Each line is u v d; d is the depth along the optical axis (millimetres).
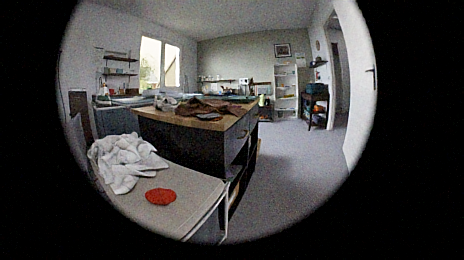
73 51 1020
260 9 2431
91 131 1229
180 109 535
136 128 1897
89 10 1144
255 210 596
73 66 1054
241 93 3905
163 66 3195
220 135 437
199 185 327
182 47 3939
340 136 1314
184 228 136
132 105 726
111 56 1675
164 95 1089
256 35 3694
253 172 1183
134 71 2363
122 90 1808
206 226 235
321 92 1982
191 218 176
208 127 425
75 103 1019
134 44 2329
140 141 503
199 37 4181
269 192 789
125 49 2126
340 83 3190
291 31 3211
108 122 1404
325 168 802
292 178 892
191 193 282
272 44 3491
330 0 1104
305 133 1970
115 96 1585
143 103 812
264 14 2635
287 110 3281
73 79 1064
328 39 1746
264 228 374
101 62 1624
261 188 876
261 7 2343
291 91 3244
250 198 762
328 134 1584
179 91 3595
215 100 656
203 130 466
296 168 1043
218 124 410
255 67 3725
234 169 766
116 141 438
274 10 2392
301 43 3094
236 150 566
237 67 3963
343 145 959
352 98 915
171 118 499
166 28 3214
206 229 229
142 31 2509
